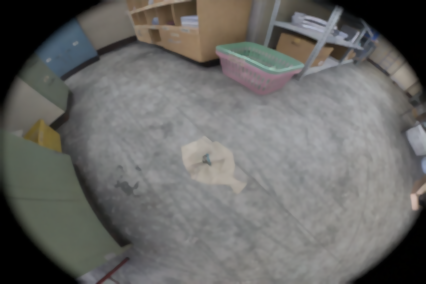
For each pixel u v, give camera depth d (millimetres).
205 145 675
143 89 857
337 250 407
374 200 523
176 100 801
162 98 811
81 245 217
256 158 654
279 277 367
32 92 337
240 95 823
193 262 432
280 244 471
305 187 592
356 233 440
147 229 501
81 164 619
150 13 647
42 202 209
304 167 635
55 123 681
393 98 1135
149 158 647
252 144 684
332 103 844
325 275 318
